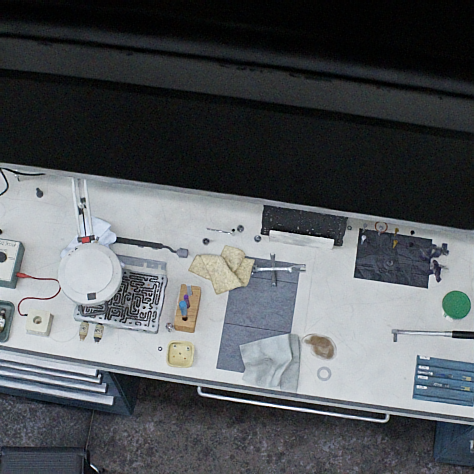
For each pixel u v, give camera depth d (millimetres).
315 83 684
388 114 707
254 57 479
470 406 2930
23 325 3029
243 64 681
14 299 3059
